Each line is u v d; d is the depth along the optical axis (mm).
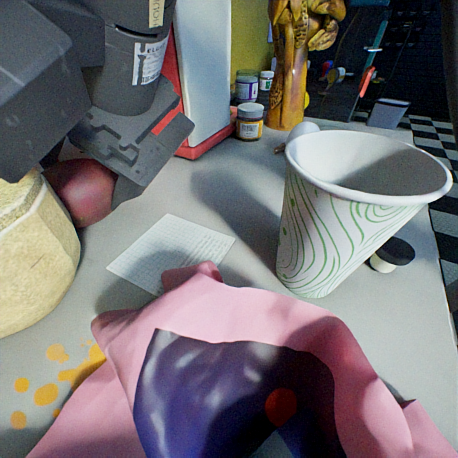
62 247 132
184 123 205
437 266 194
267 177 307
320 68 1071
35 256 116
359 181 149
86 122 140
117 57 112
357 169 146
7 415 121
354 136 137
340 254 119
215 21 268
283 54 374
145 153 170
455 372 135
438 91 3170
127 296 173
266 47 1038
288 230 136
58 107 73
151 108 163
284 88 392
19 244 107
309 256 132
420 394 127
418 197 84
